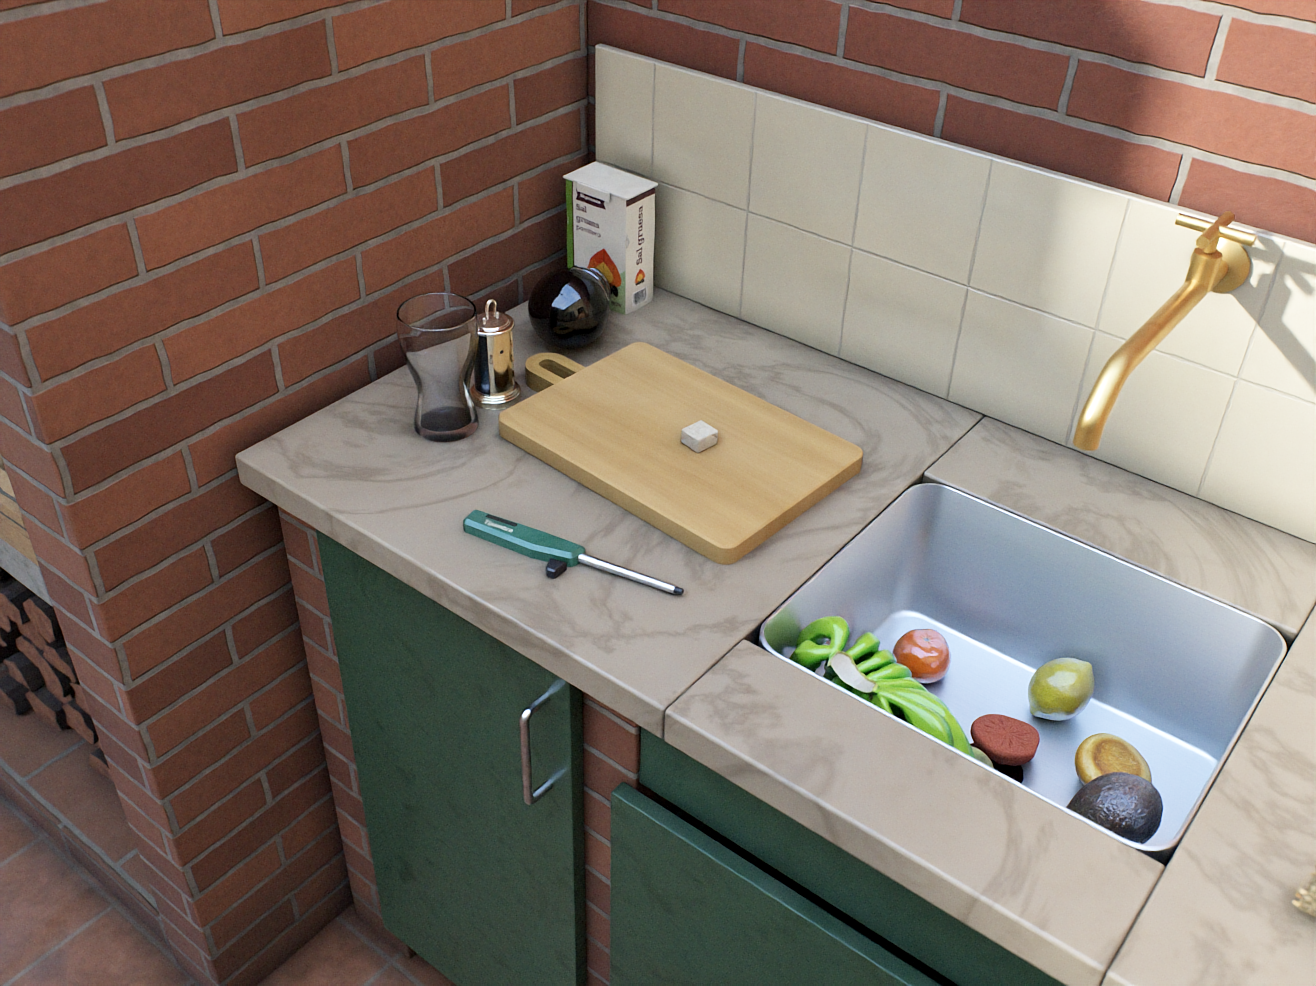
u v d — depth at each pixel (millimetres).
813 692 1123
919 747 1074
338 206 1397
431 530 1292
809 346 1606
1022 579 1370
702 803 1214
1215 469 1338
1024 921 941
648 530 1301
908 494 1372
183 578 1430
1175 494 1373
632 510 1319
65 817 1994
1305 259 1184
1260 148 1177
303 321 1422
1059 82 1265
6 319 1146
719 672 1140
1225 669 1264
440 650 1340
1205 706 1299
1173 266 1265
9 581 2033
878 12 1352
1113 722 1360
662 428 1408
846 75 1410
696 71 1525
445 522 1303
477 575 1238
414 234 1505
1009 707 1374
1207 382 1299
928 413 1489
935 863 980
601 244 1626
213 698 1543
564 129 1644
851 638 1409
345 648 1481
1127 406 1368
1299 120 1146
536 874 1443
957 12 1297
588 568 1251
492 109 1526
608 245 1619
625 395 1460
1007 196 1342
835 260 1518
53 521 1315
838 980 1160
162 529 1379
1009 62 1288
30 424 1228
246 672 1571
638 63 1566
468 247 1588
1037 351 1405
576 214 1629
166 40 1161
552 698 1244
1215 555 1291
